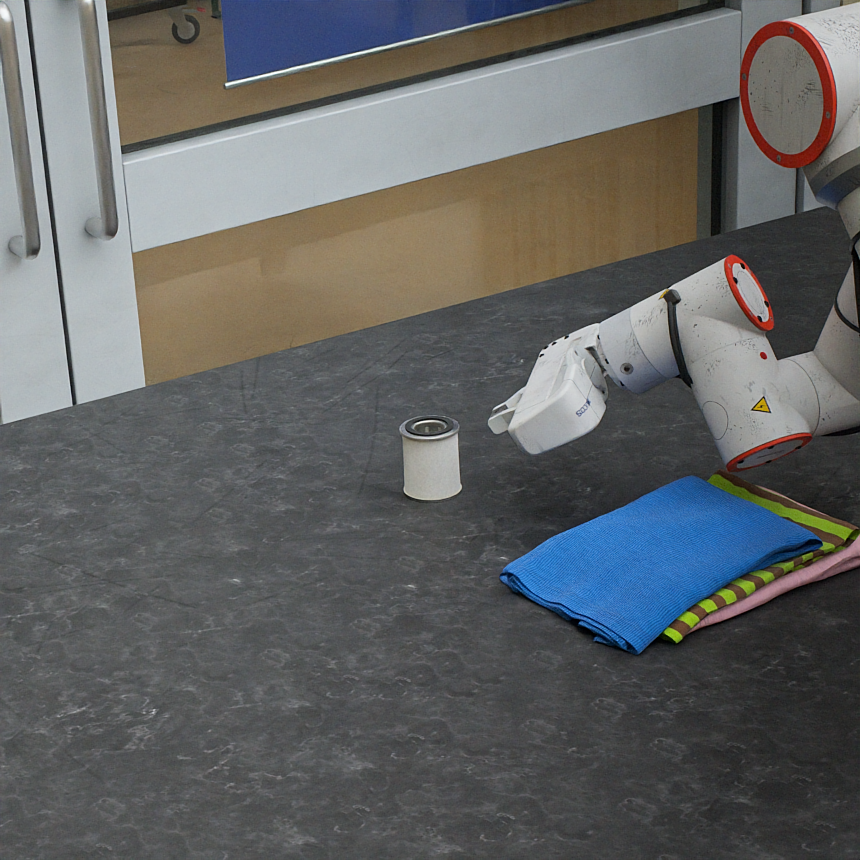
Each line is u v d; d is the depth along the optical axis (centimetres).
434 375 266.9
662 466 237.3
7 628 220.5
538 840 178.1
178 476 248.8
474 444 247.7
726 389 213.9
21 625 220.7
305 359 276.3
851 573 212.0
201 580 225.2
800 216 302.2
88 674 210.2
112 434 261.7
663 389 255.5
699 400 216.9
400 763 190.3
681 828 177.7
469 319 282.2
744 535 211.4
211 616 218.0
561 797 183.2
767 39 184.9
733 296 213.9
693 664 200.0
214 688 205.2
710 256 292.5
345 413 259.6
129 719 201.9
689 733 189.9
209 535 234.3
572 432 219.2
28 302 288.6
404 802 184.9
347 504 237.4
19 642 217.6
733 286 213.9
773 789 181.3
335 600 218.1
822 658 198.7
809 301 274.5
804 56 181.1
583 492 233.8
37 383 293.0
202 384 272.7
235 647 211.8
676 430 245.1
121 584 226.4
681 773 184.6
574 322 277.2
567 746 190.0
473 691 199.8
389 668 205.1
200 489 245.0
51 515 243.3
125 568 229.5
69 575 229.5
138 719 201.7
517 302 285.6
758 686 195.6
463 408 257.0
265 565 226.6
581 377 221.5
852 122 180.3
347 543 229.1
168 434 259.9
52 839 185.7
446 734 193.7
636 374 220.5
